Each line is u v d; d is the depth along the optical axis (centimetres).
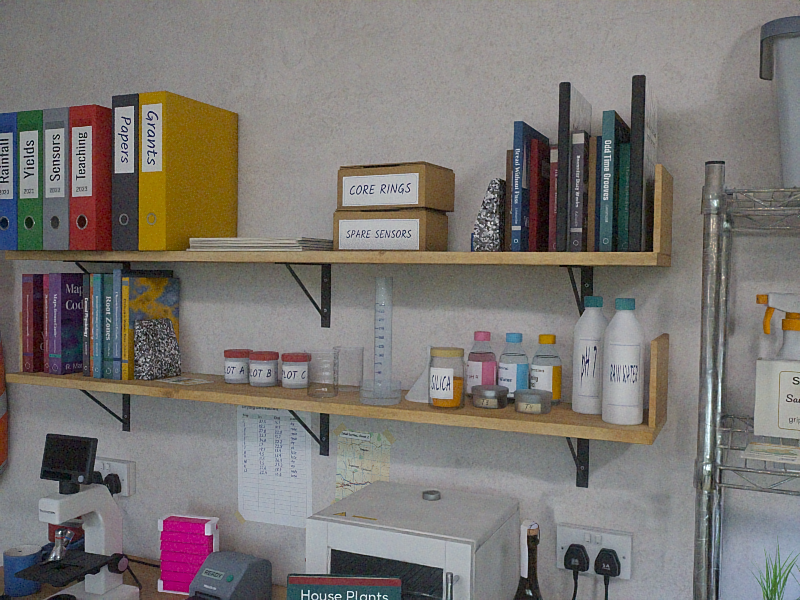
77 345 196.1
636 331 136.9
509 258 140.9
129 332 184.0
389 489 164.1
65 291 192.2
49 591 183.2
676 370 152.7
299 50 184.8
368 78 177.7
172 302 197.3
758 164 145.8
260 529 193.1
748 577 148.5
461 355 150.6
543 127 161.9
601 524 159.4
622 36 155.0
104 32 208.7
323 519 143.9
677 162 151.6
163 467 204.8
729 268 144.5
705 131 149.4
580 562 155.5
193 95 197.6
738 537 149.0
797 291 143.8
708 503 106.3
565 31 159.5
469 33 167.8
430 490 159.4
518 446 166.0
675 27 151.0
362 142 178.8
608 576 154.0
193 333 199.7
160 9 201.0
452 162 170.2
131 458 209.1
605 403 139.3
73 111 175.3
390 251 150.5
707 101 149.1
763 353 146.4
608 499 158.7
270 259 161.3
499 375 160.8
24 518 226.0
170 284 196.4
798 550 145.0
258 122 190.0
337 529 141.9
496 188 148.2
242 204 192.5
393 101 175.4
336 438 183.7
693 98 150.1
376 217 156.8
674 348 152.8
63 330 191.9
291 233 187.1
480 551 136.2
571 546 157.4
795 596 145.4
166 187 168.9
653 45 152.7
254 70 190.0
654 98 145.0
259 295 191.3
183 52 198.4
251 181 191.3
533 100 162.6
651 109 141.4
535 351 163.9
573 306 160.5
